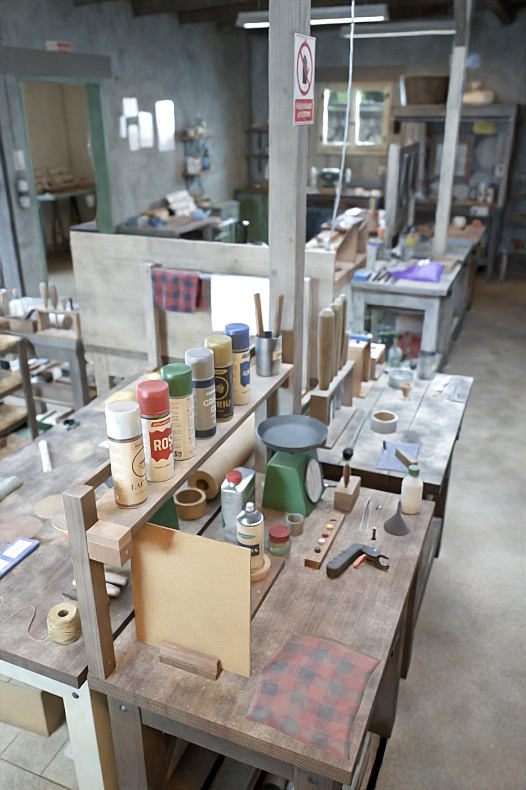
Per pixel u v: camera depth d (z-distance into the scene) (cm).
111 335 304.2
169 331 290.8
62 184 930.8
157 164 658.4
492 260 735.6
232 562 120.8
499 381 485.7
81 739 151.6
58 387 339.9
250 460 217.3
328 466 210.2
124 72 586.4
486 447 393.8
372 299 427.1
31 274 516.2
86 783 158.1
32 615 152.3
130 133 608.4
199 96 714.6
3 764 185.5
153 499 125.8
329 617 146.9
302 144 169.8
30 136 888.3
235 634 126.7
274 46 159.9
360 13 511.8
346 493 182.2
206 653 131.7
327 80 787.8
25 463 216.6
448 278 428.6
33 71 485.0
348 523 179.5
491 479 360.6
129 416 246.3
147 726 141.8
